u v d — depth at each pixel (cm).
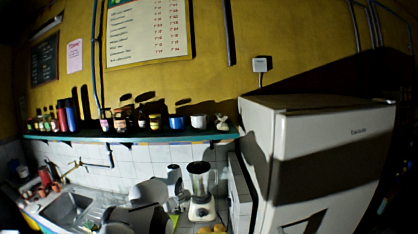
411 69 73.8
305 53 85.3
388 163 86.4
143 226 30.6
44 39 87.7
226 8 83.3
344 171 34.1
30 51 90.0
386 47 75.7
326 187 35.2
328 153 33.3
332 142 32.7
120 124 78.9
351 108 32.0
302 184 35.1
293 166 34.2
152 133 81.5
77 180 110.5
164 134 78.5
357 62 82.6
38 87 98.0
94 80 88.3
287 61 87.1
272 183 38.2
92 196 98.4
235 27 85.3
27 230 75.0
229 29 85.7
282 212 37.0
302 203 36.3
